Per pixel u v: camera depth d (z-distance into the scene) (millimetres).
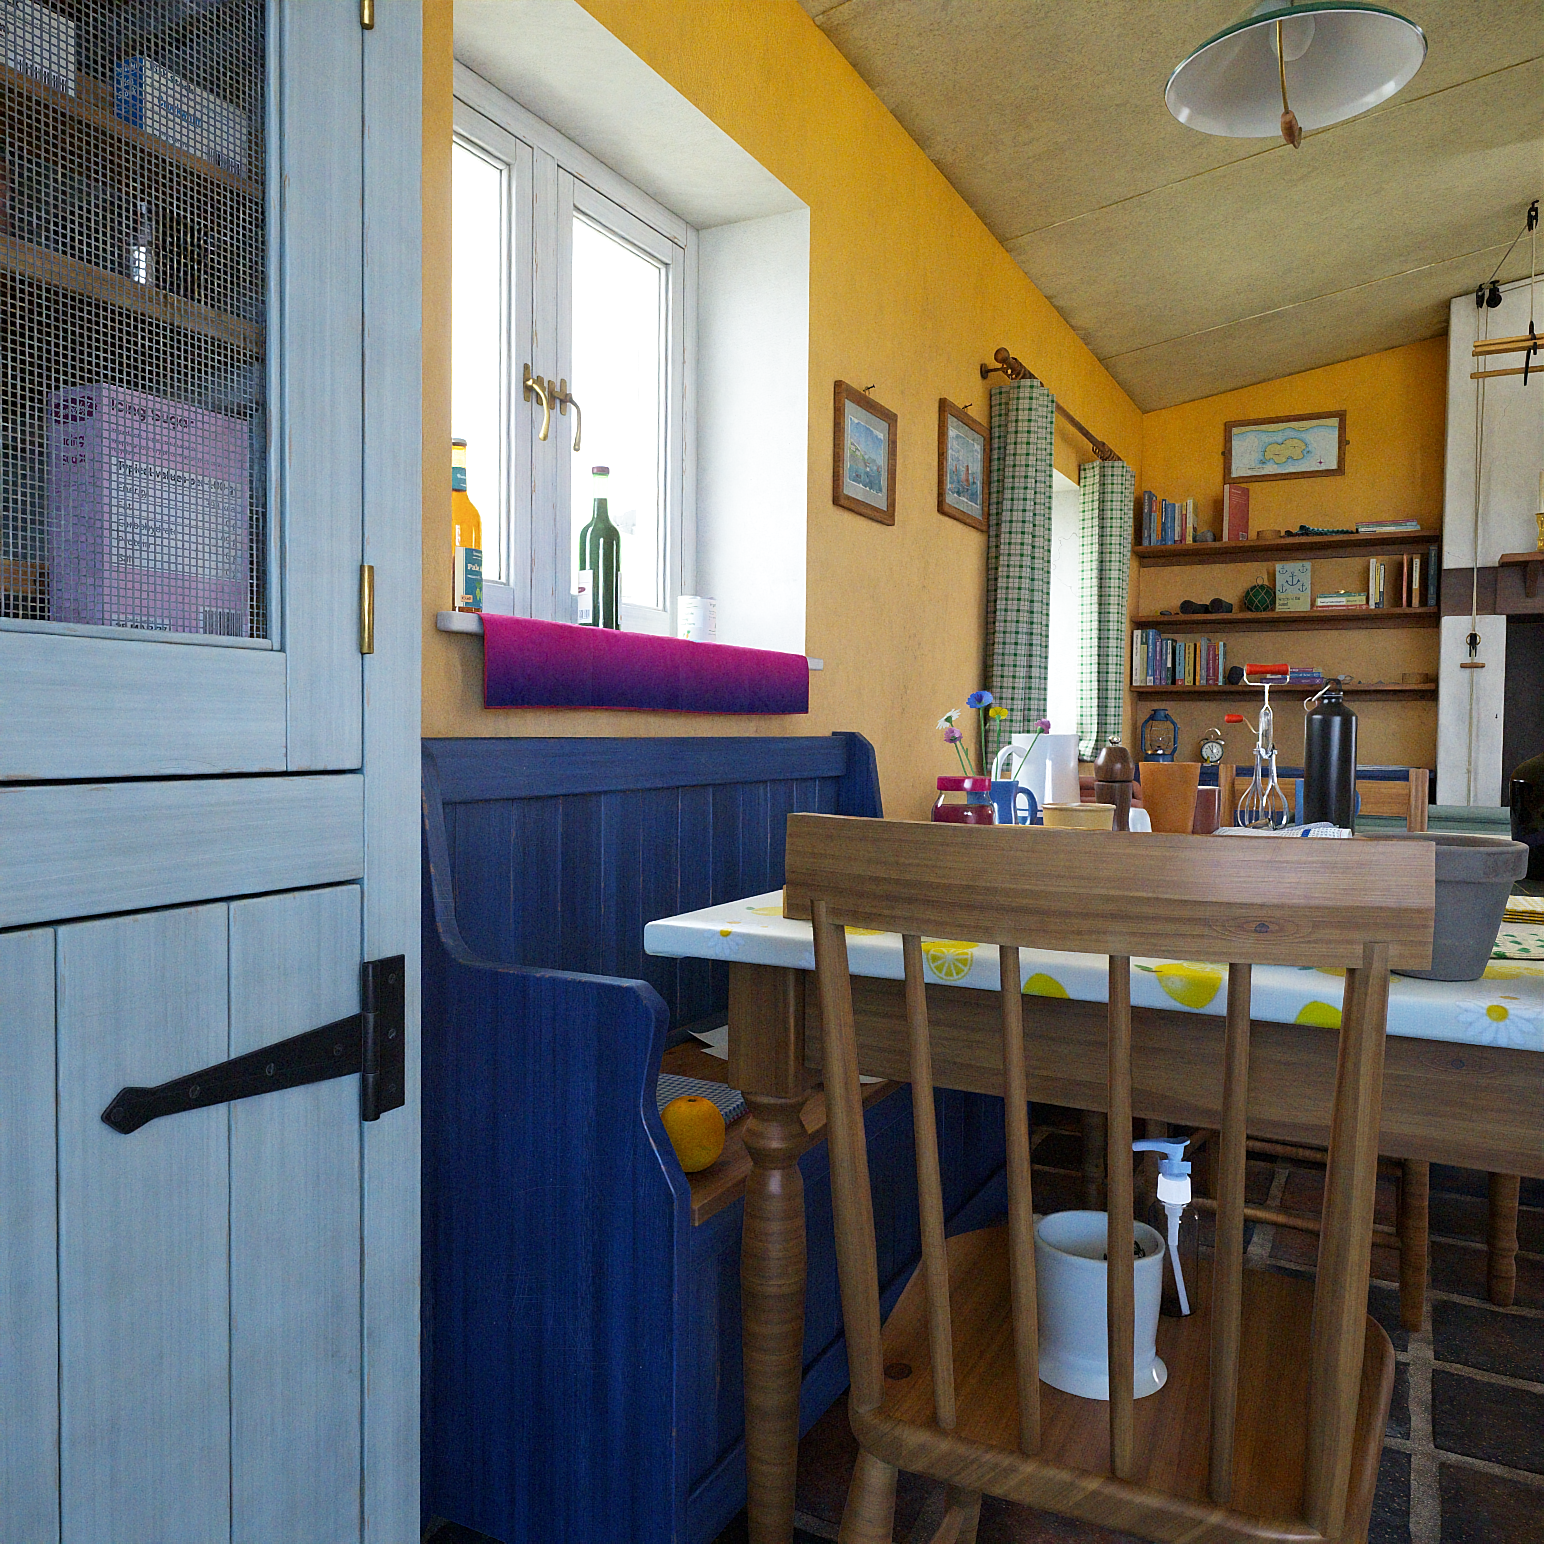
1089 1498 795
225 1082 680
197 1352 672
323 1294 750
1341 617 4852
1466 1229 2315
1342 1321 720
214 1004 676
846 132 2521
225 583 707
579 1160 1264
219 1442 686
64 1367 605
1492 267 4119
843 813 2509
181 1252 661
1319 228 3629
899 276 2795
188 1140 663
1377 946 683
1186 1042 960
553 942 1682
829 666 2511
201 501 692
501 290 2002
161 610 671
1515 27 2712
